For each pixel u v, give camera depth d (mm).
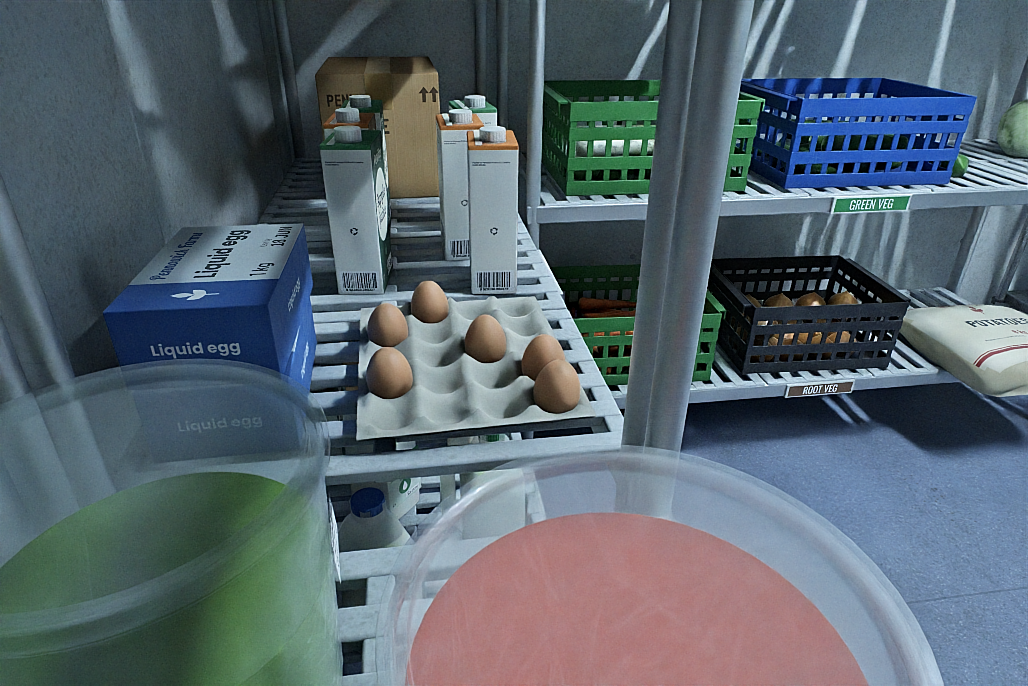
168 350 515
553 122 1348
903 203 1336
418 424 574
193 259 589
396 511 1103
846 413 1798
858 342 1538
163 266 574
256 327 516
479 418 582
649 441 489
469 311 796
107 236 660
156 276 555
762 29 1611
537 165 1193
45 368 435
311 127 1564
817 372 1564
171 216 837
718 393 1507
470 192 800
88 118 636
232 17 1205
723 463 1605
